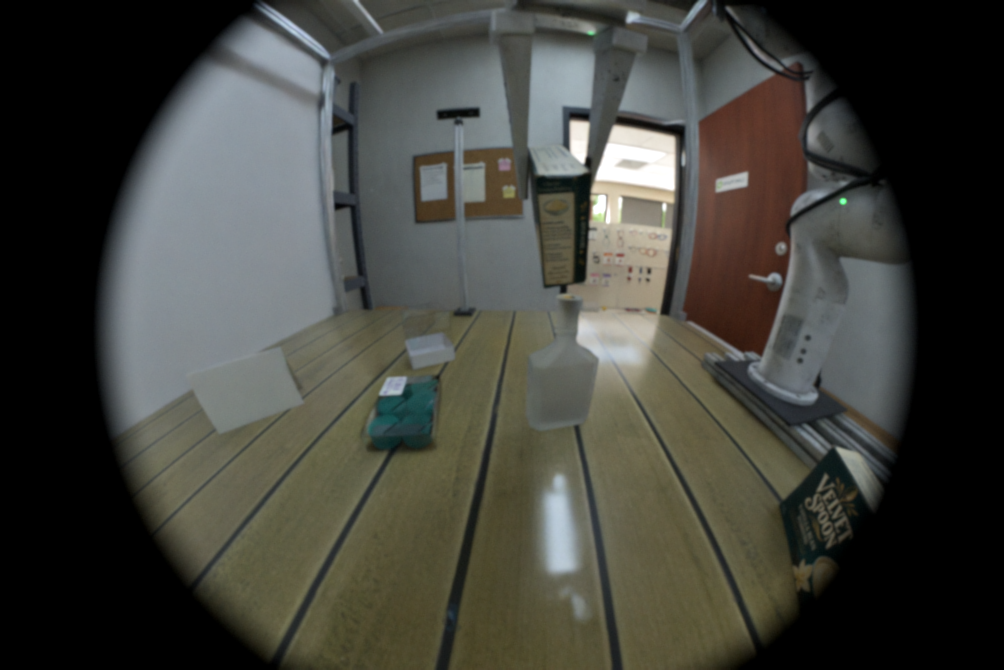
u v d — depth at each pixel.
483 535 0.156
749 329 0.879
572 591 0.111
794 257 0.201
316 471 0.193
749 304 0.877
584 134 2.690
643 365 0.413
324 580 0.100
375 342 0.527
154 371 0.197
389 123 1.312
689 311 1.417
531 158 0.146
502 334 0.569
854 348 0.441
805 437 0.157
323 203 0.638
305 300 0.627
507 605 0.104
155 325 0.202
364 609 0.089
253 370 0.232
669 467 0.202
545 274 0.171
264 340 0.479
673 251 1.582
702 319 1.273
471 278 1.739
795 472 0.145
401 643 0.074
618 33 0.068
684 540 0.129
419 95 1.228
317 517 0.147
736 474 0.172
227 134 0.266
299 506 0.151
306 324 0.636
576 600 0.104
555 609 0.100
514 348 0.496
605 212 5.530
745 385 0.264
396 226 1.616
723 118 0.792
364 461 0.218
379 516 0.162
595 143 0.125
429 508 0.177
